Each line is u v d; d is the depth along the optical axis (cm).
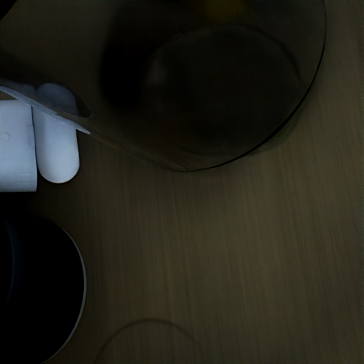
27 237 34.2
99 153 38.5
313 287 30.4
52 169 38.0
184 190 35.1
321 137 32.0
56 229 37.1
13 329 33.1
